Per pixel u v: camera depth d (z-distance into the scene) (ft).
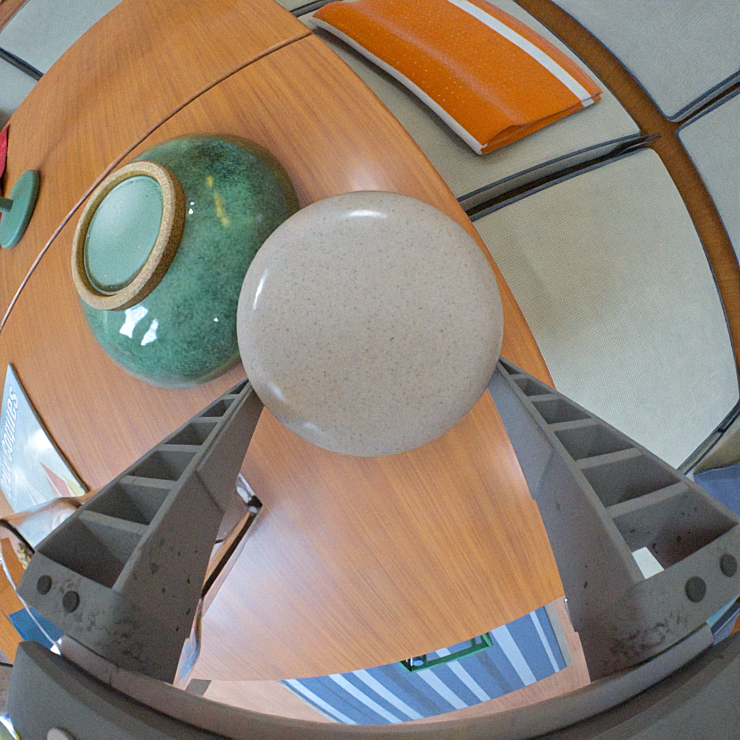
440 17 1.077
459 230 0.262
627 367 1.307
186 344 0.443
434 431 0.281
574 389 1.349
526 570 0.555
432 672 3.276
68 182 0.550
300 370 0.277
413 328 0.265
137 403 0.584
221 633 0.646
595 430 0.208
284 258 0.268
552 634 3.077
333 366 0.274
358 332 0.269
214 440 0.242
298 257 0.267
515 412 0.256
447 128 1.254
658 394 1.299
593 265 1.287
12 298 0.607
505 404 0.281
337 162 0.503
